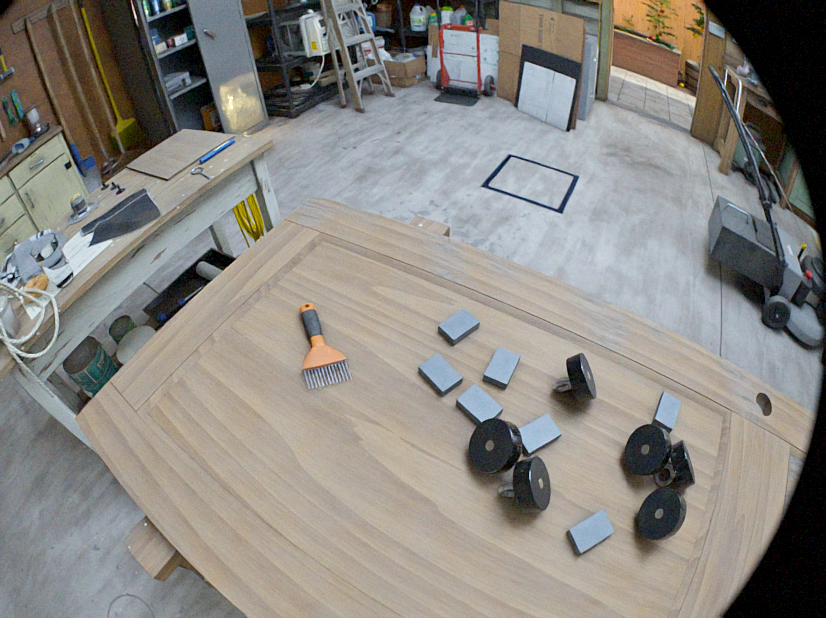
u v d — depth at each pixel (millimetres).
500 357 656
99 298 935
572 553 449
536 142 2591
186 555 503
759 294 1484
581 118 2833
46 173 1870
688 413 536
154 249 1029
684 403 549
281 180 2570
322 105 3409
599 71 2962
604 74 2949
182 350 759
